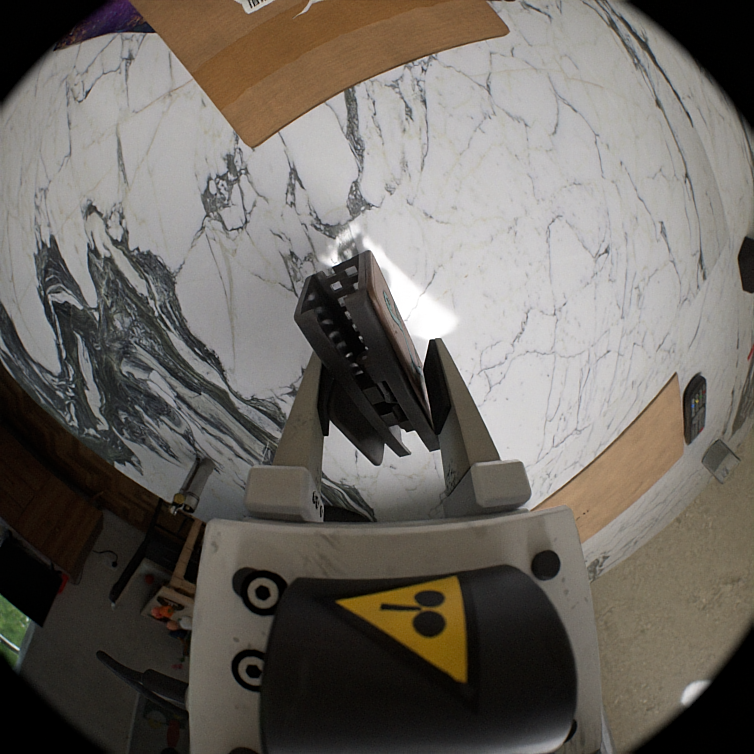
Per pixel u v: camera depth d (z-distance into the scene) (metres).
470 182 0.159
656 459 0.329
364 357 0.099
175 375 0.220
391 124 0.139
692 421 0.275
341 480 0.287
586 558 0.518
